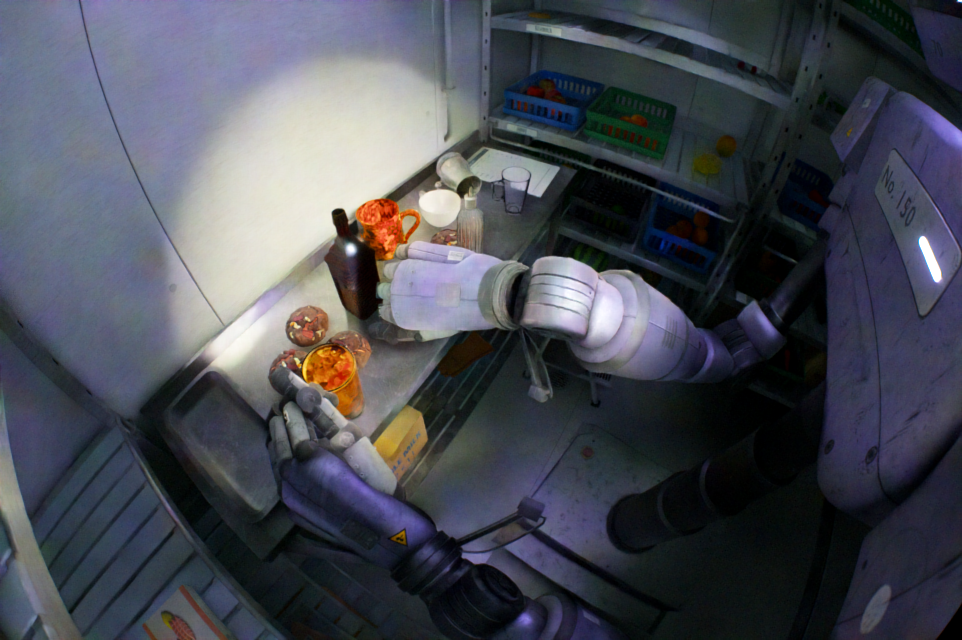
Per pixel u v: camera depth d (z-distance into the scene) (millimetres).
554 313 404
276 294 822
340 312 812
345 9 674
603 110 1372
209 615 281
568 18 1145
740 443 504
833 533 782
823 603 523
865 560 74
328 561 937
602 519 930
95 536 319
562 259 421
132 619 236
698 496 550
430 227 1016
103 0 271
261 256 774
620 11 1191
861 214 295
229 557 621
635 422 1424
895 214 201
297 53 636
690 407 1442
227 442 582
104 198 417
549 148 1753
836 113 741
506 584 320
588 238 1433
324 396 461
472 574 318
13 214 269
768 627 610
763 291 1149
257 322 790
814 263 451
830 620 403
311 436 367
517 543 982
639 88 1374
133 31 344
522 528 1018
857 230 300
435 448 1255
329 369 551
